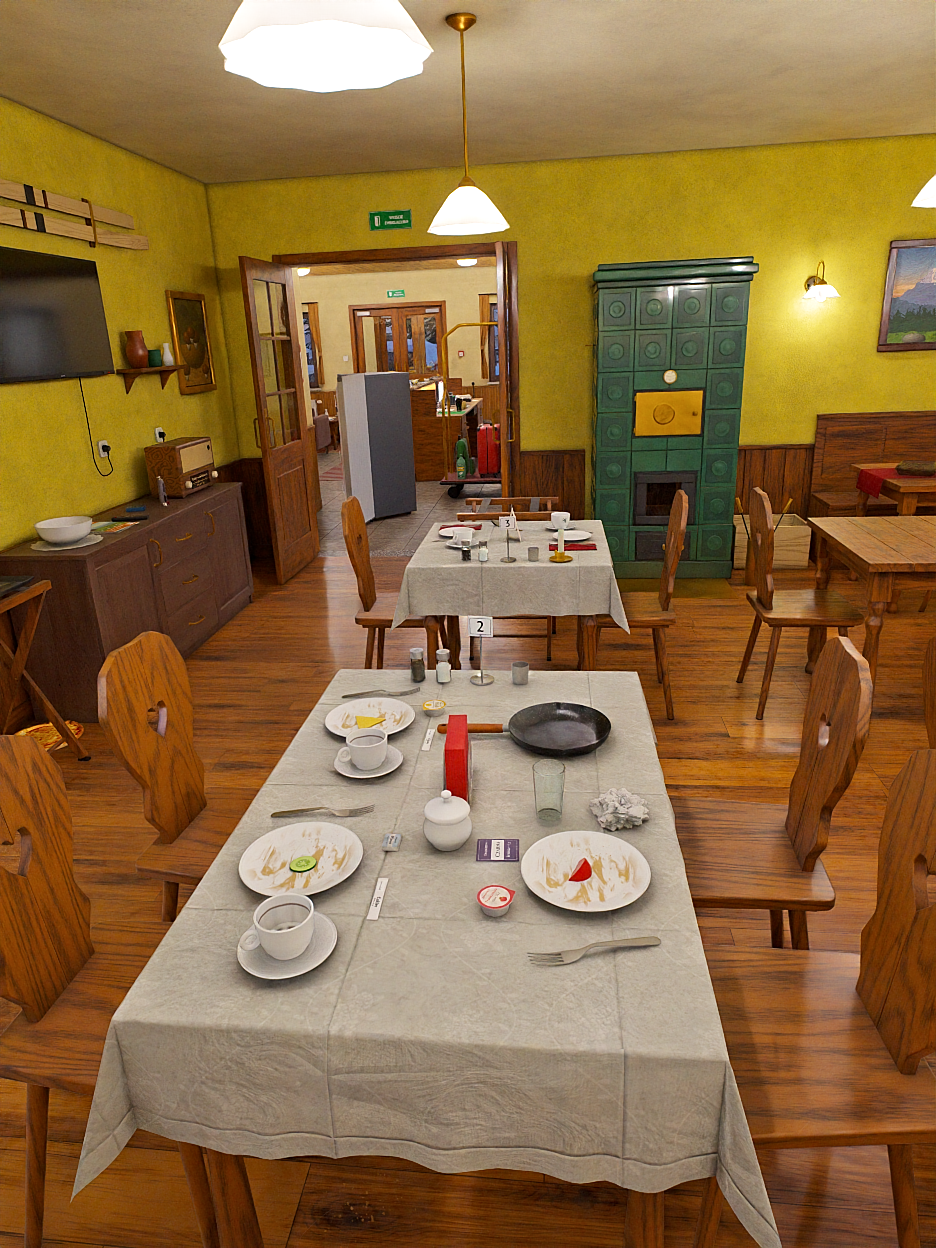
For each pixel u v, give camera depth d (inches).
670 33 123.49
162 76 132.97
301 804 61.63
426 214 216.41
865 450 220.39
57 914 60.01
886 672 151.79
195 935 48.29
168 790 77.39
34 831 58.61
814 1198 60.97
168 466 177.92
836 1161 63.59
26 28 111.27
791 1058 51.78
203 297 216.62
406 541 267.20
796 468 226.24
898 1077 50.16
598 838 54.72
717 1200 50.65
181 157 188.97
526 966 44.82
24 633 123.78
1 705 128.67
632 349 197.28
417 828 57.96
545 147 194.62
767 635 172.49
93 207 165.23
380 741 67.10
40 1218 58.56
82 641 139.62
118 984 60.24
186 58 125.27
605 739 67.42
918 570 116.80
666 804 59.59
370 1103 41.35
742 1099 49.17
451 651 159.19
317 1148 42.76
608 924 47.74
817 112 173.20
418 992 43.35
